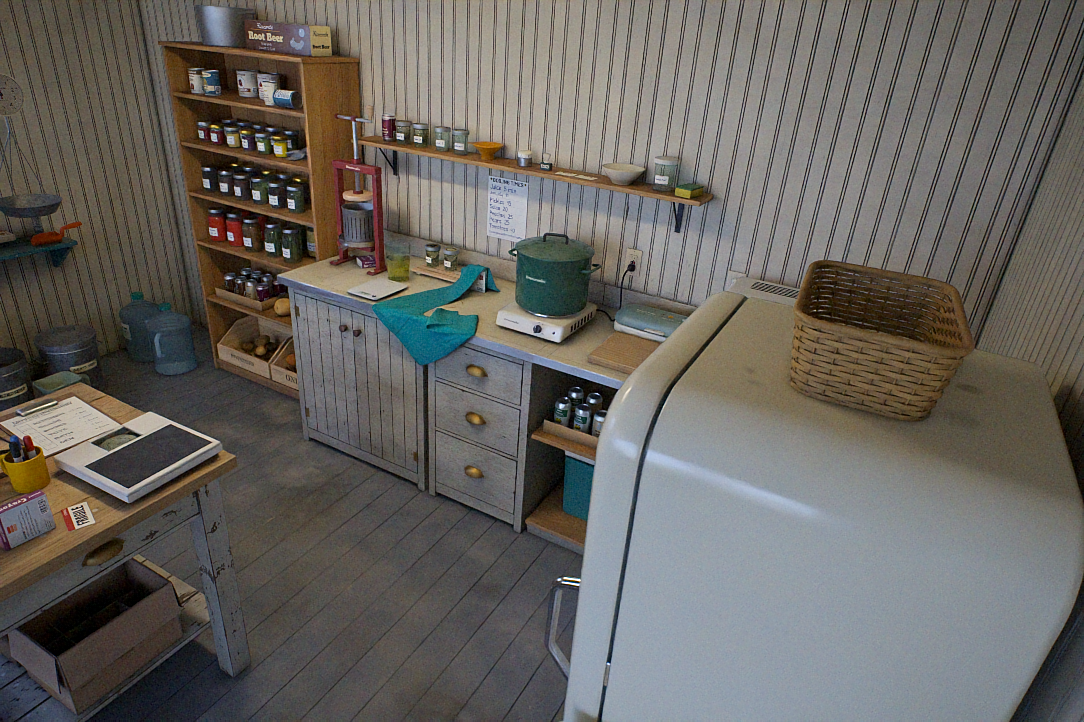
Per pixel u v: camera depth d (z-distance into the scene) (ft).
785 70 7.697
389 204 11.239
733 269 8.820
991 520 2.744
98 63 12.076
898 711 3.107
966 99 6.989
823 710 3.310
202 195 11.716
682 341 3.914
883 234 7.817
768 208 8.332
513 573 9.005
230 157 12.396
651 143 8.743
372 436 10.537
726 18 7.797
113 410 6.874
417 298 9.606
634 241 9.359
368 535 9.463
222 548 6.671
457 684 7.449
